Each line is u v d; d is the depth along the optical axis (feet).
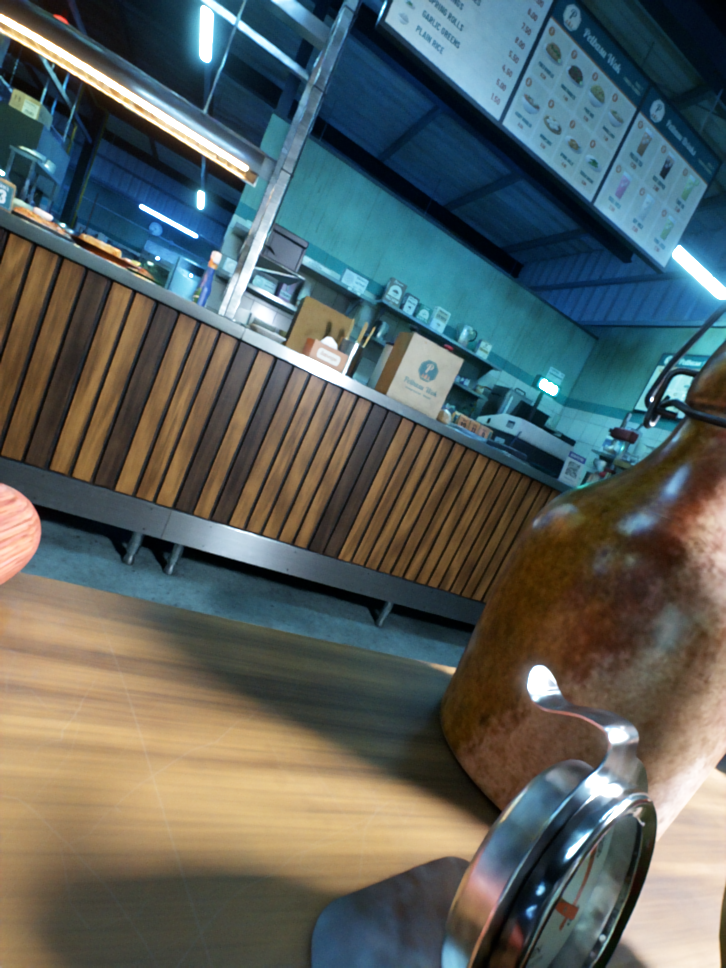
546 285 19.866
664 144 6.937
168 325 4.646
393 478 5.963
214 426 5.081
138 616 0.550
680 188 7.249
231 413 5.138
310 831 0.387
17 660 0.417
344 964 0.303
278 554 5.786
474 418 15.750
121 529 6.172
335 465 5.660
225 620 0.623
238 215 11.798
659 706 0.443
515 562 0.579
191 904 0.301
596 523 0.498
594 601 0.469
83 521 5.923
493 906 0.244
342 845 0.388
